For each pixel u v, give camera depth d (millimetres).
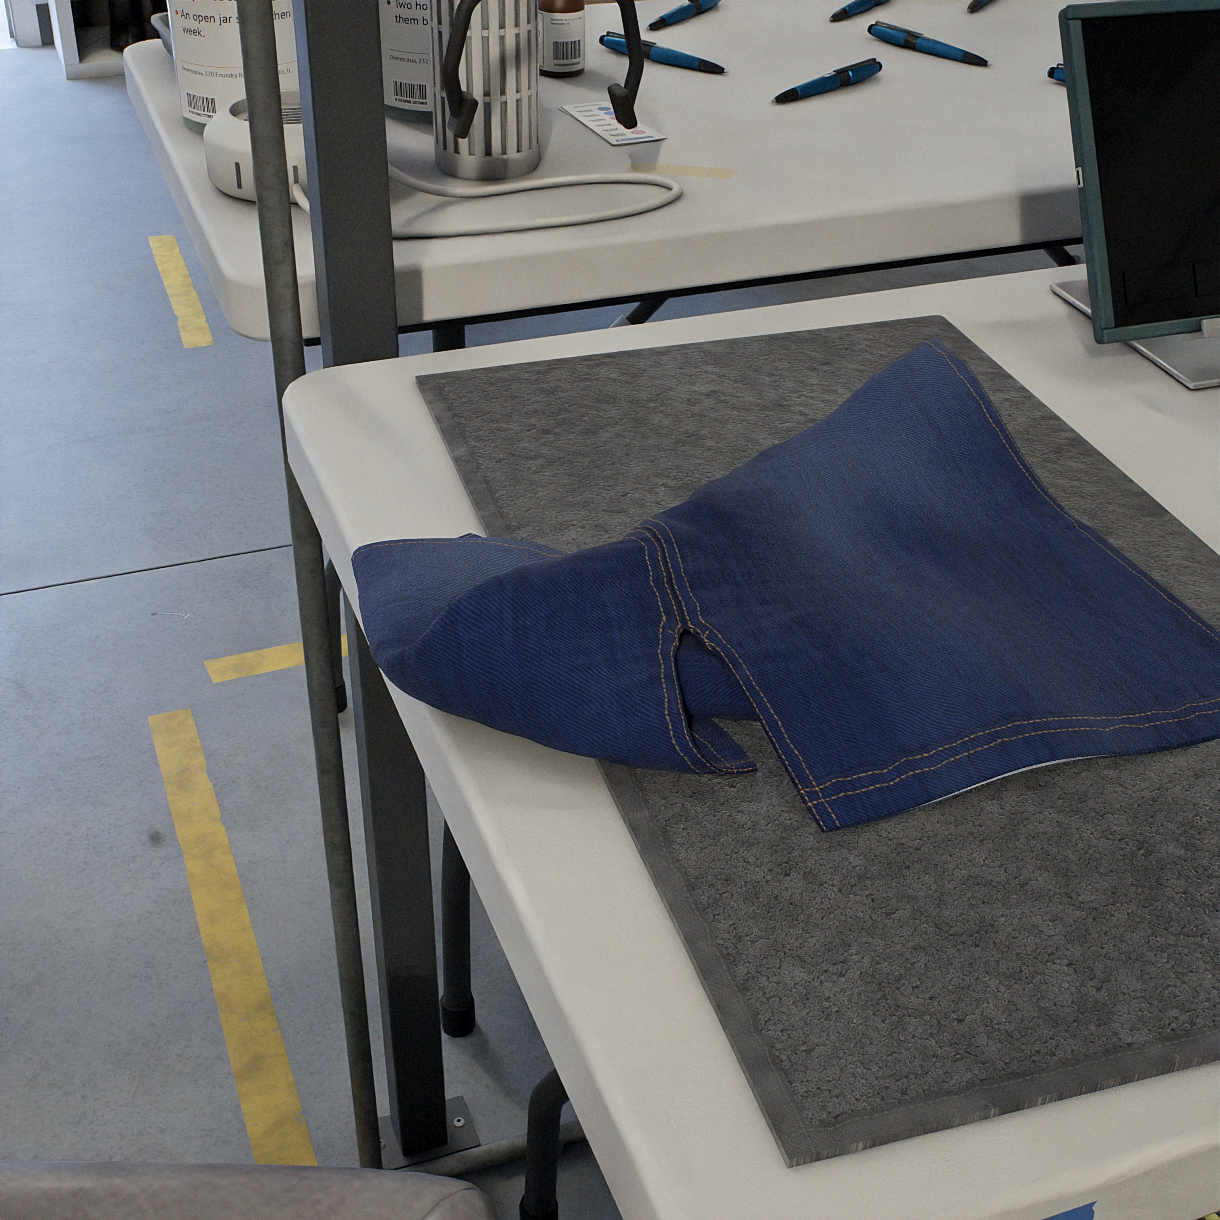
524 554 720
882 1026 516
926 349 849
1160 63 897
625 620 639
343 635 2017
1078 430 868
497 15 1121
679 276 1123
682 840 588
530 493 795
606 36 1472
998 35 1550
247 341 2733
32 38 4243
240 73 1226
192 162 1210
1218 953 544
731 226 1119
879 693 633
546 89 1377
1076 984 532
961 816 600
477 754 634
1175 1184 492
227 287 1043
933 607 688
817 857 581
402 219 1116
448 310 1077
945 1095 493
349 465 825
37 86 3953
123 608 2061
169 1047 1471
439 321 1132
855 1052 507
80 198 3300
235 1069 1451
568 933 554
